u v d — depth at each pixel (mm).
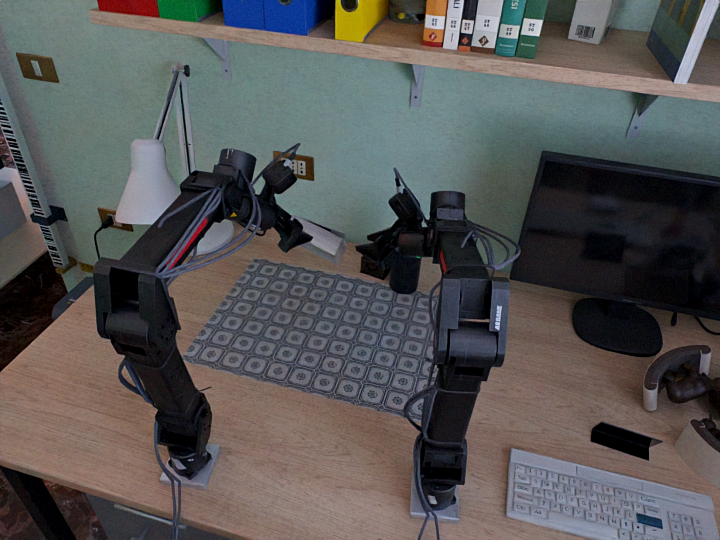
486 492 971
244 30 1001
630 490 965
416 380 1166
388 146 1390
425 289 1404
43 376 1139
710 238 1094
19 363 1164
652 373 1098
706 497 957
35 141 1712
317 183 1515
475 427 1078
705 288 1160
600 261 1191
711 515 938
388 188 1462
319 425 1069
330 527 912
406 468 1002
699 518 933
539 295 1402
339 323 1294
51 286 2480
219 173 919
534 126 1260
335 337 1257
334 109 1371
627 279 1199
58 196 1829
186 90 1379
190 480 952
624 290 1217
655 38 963
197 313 1304
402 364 1200
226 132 1499
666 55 897
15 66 1564
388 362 1203
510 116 1261
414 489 953
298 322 1291
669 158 1219
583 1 977
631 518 924
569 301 1388
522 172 1333
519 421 1093
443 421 804
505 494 969
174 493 926
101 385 1126
